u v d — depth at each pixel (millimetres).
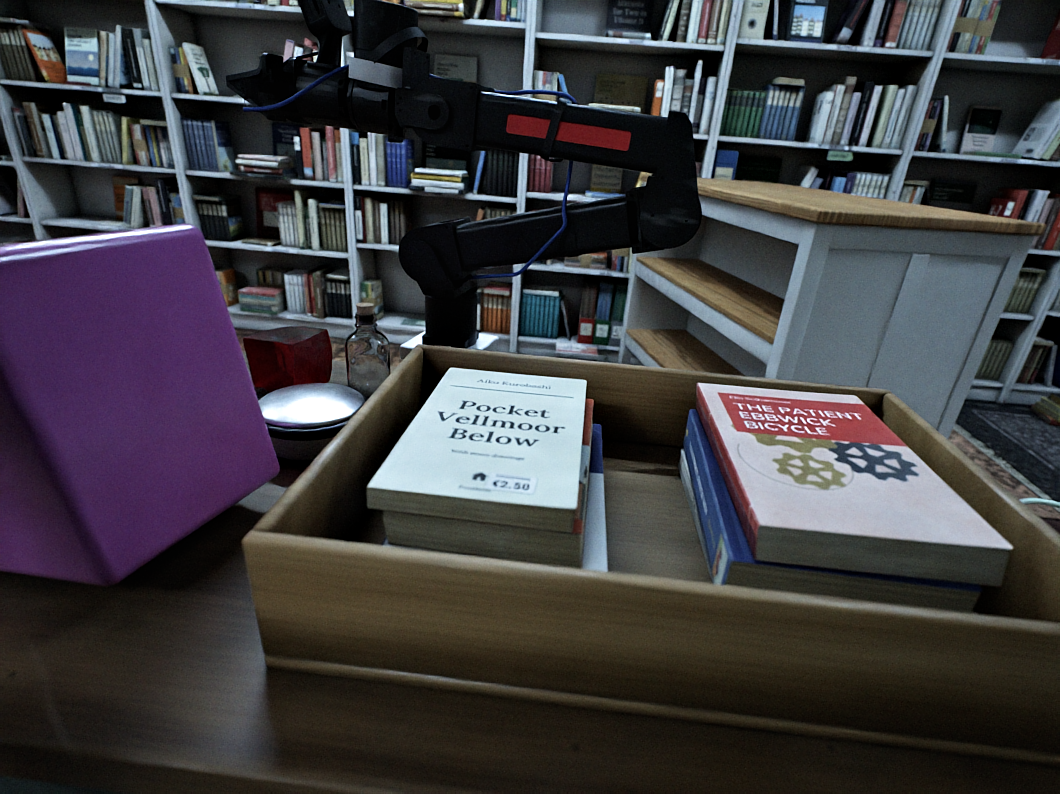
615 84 2639
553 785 248
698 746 270
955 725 265
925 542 283
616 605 252
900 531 289
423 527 311
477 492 302
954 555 285
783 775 260
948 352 1583
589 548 329
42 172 2890
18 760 252
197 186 2837
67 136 2731
